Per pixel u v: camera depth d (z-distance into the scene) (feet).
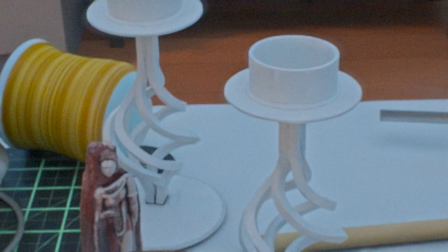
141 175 1.924
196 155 2.271
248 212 1.635
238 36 9.772
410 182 2.149
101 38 9.793
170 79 8.930
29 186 2.148
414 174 2.178
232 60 9.268
